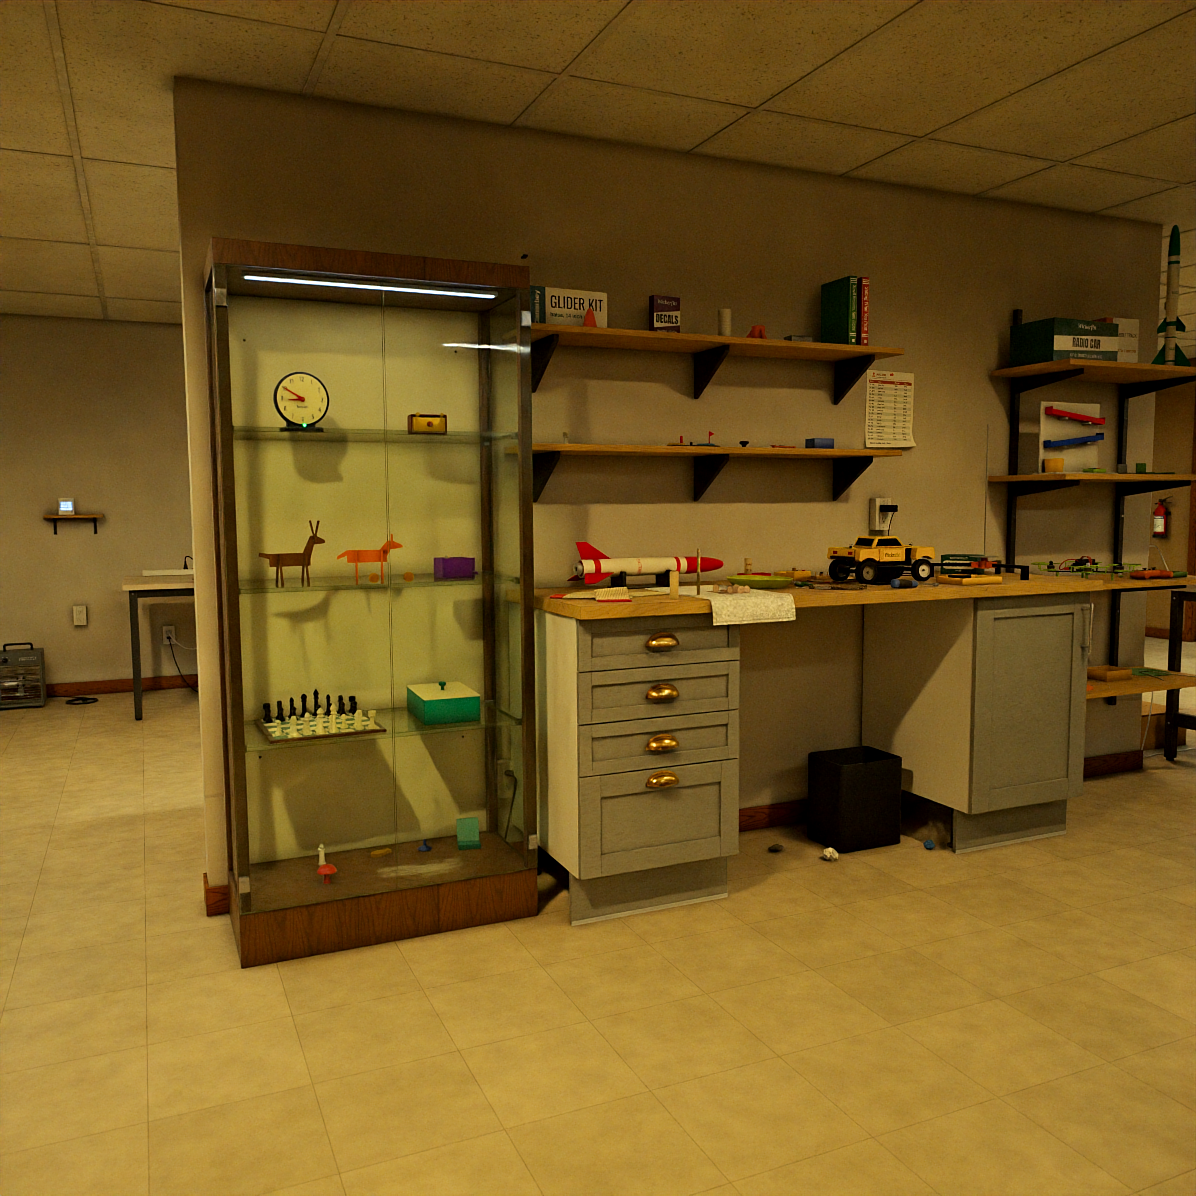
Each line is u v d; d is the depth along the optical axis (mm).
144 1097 2028
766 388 3539
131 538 6414
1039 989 2451
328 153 2892
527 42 2536
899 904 2974
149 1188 1757
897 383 3764
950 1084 2054
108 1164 1822
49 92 2822
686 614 2832
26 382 6113
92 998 2438
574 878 2831
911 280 3752
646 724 2809
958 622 3339
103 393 6284
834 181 3582
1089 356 3764
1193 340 7362
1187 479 3871
